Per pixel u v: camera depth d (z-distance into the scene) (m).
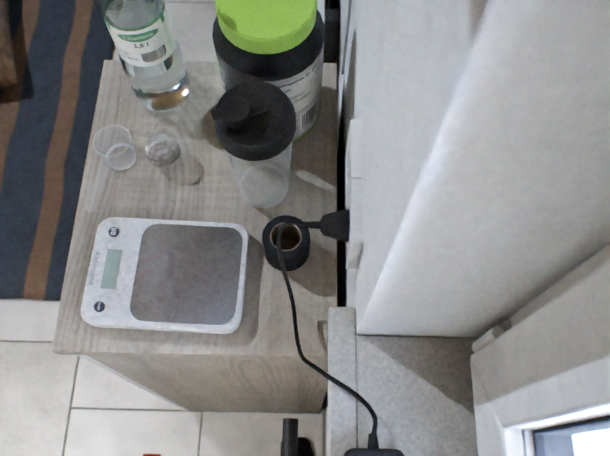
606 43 0.195
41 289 1.617
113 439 1.478
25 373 1.543
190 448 1.468
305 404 1.292
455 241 0.364
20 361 1.555
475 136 0.251
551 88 0.219
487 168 0.277
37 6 2.012
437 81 0.253
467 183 0.292
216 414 1.499
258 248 0.791
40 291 1.615
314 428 1.483
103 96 0.888
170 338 0.746
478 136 0.251
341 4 1.056
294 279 0.774
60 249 1.662
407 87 0.329
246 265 0.770
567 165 0.273
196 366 0.849
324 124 0.865
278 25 0.662
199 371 0.892
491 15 0.185
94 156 0.849
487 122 0.241
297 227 0.748
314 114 0.829
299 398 1.189
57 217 1.702
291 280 0.774
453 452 0.569
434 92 0.258
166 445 1.472
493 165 0.274
